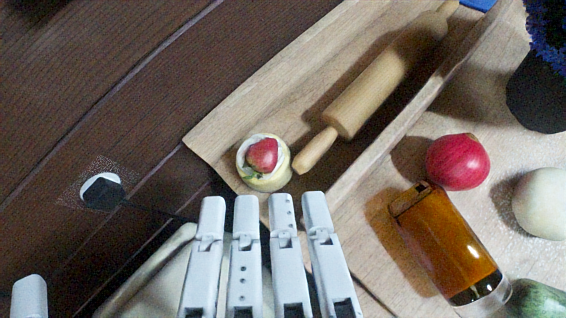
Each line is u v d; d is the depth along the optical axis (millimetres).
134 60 227
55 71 183
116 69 220
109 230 363
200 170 436
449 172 274
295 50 361
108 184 284
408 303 293
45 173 231
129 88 243
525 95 299
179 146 360
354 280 329
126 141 285
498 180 316
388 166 350
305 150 355
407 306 292
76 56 187
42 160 225
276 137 370
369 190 345
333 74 431
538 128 312
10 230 238
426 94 307
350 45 444
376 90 350
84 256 358
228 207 625
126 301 380
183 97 304
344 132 351
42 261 300
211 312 102
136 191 353
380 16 455
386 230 325
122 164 302
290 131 411
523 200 272
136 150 305
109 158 282
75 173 259
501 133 334
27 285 110
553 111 273
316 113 413
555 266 270
